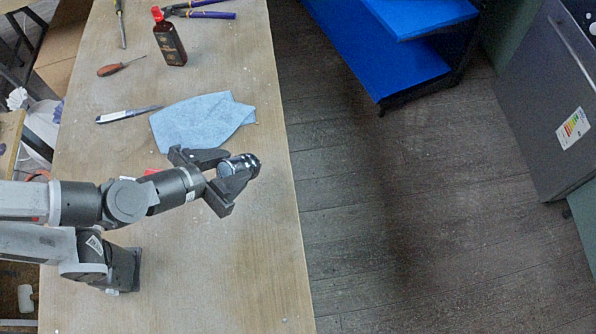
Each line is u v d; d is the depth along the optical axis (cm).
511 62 130.9
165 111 78.7
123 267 59.4
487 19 123.8
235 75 82.5
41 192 35.7
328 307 125.5
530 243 129.1
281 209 67.6
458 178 144.2
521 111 130.5
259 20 90.5
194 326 58.8
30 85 186.0
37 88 184.1
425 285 126.3
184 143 71.9
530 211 135.1
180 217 68.0
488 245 131.0
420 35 118.7
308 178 148.5
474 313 119.7
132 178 71.5
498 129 153.4
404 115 159.1
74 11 155.9
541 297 118.9
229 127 74.2
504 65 158.5
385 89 148.8
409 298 124.7
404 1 122.2
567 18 92.7
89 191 39.0
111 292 57.9
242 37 88.0
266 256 63.8
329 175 148.5
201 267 63.5
